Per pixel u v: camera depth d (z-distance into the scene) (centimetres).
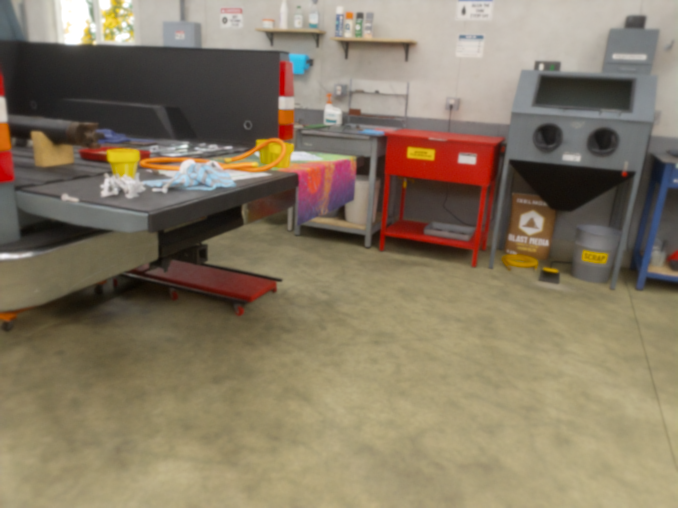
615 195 407.2
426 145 393.9
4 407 208.3
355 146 418.4
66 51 352.1
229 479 177.8
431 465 190.0
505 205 443.7
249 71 305.1
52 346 255.7
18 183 172.2
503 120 432.9
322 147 429.3
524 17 408.1
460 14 424.5
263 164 238.5
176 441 194.7
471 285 367.9
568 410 228.1
